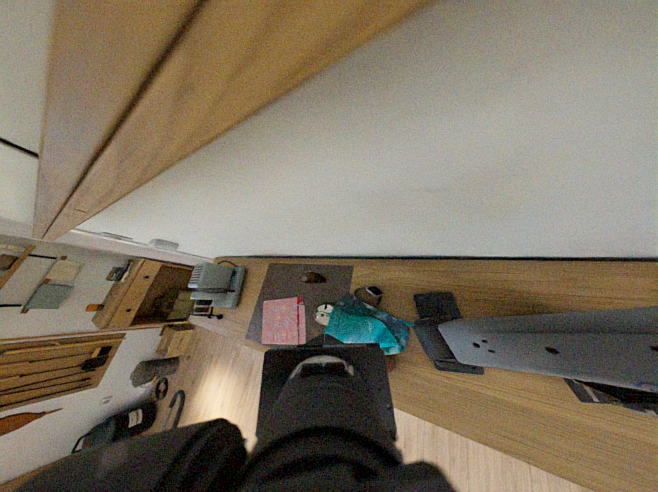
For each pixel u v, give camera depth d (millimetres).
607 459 221
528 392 269
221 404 1424
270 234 411
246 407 1309
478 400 290
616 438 223
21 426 1275
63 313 1429
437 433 804
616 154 121
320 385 86
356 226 300
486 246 315
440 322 252
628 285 263
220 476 59
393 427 121
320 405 69
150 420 1679
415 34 78
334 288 492
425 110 108
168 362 1810
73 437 1493
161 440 65
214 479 56
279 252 610
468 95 98
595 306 270
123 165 79
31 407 1324
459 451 754
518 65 84
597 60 79
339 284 490
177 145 63
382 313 402
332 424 58
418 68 90
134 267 1530
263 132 139
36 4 55
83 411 1534
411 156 144
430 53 84
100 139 65
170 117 52
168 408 1645
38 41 65
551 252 305
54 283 1389
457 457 751
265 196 238
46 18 58
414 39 80
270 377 135
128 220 447
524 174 147
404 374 348
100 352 1574
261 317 580
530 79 88
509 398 275
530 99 96
